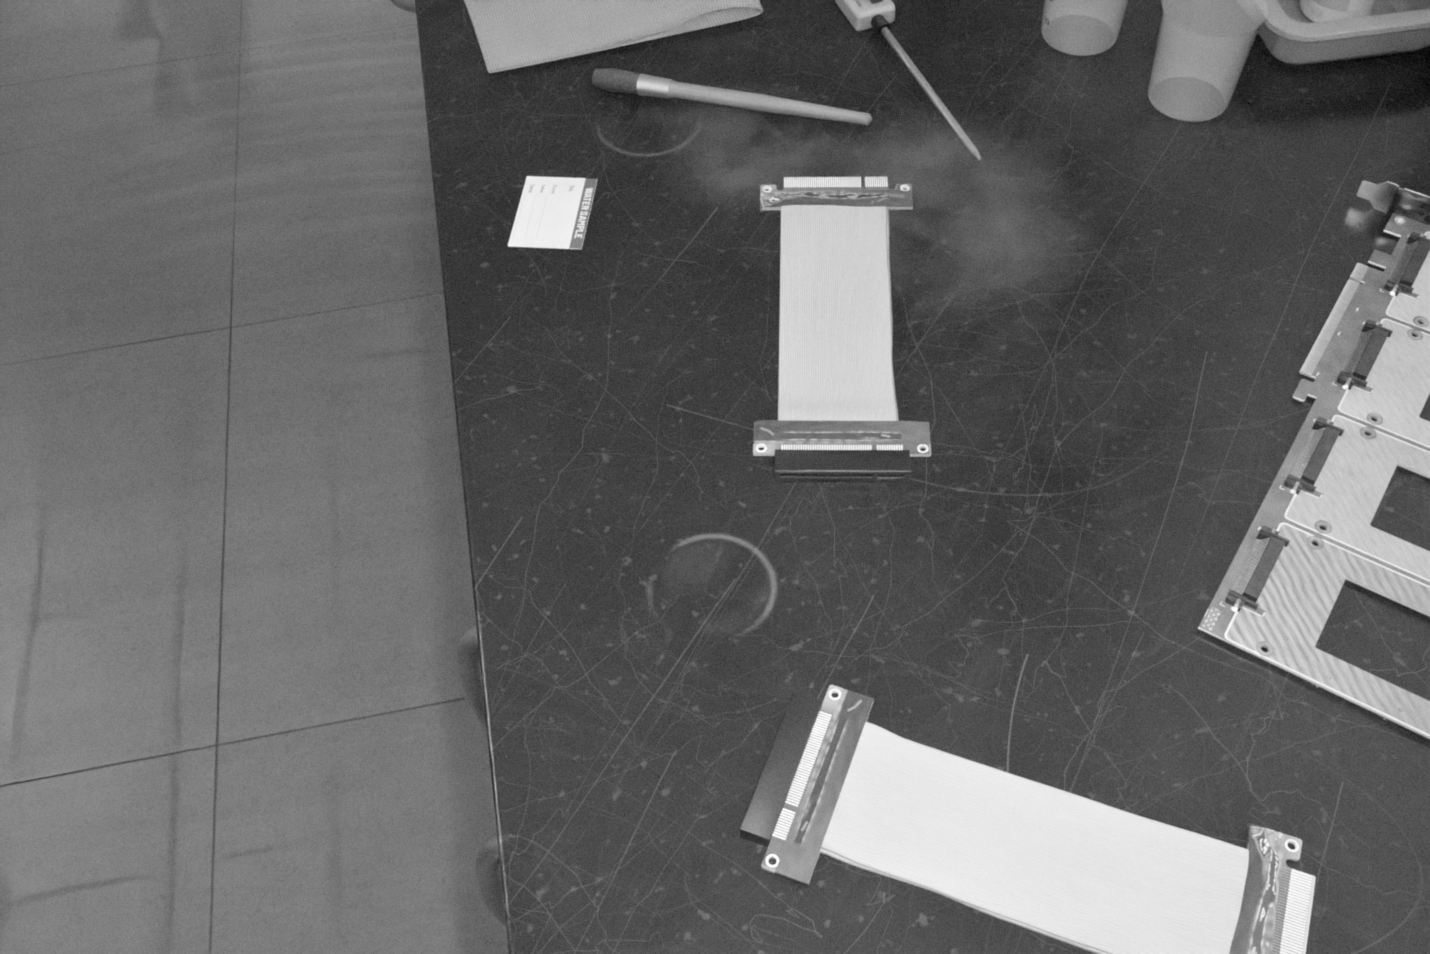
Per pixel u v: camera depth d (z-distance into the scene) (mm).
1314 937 445
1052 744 490
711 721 501
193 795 1464
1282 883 453
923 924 453
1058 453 568
